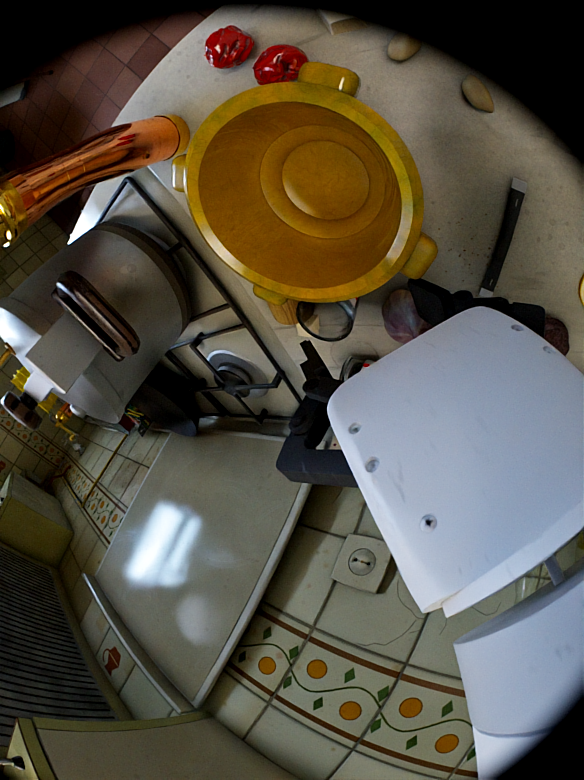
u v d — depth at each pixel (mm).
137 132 109
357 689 236
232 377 478
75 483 1208
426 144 90
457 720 132
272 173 144
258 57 60
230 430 688
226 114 73
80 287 151
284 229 179
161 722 221
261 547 434
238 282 319
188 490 625
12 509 725
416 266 112
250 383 495
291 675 293
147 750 153
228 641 356
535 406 50
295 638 332
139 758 134
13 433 1367
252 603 380
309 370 161
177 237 269
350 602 328
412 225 92
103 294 227
